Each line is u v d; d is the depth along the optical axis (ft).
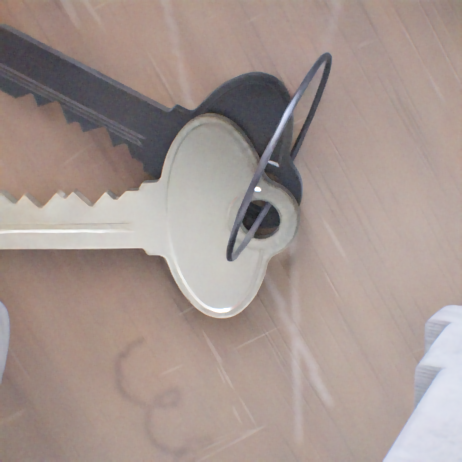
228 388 0.539
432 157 0.501
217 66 0.496
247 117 0.487
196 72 0.497
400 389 0.533
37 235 0.509
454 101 0.493
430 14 0.483
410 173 0.503
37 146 0.511
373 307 0.522
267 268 0.520
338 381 0.534
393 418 0.538
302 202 0.510
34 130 0.509
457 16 0.483
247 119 0.487
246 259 0.500
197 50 0.494
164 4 0.489
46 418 0.550
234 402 0.541
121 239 0.504
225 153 0.484
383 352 0.528
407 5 0.483
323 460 0.546
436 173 0.503
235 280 0.504
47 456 0.556
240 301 0.507
